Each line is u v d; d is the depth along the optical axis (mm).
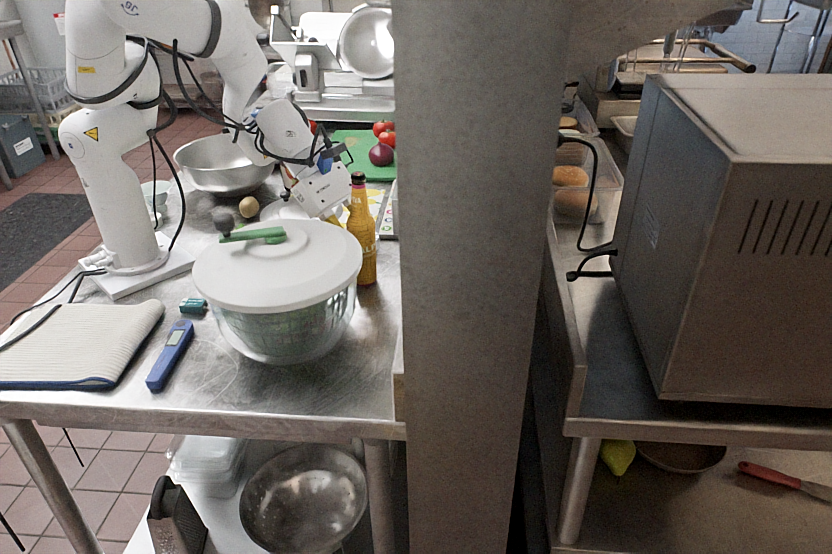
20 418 902
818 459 1154
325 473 1475
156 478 1836
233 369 933
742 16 4408
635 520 1047
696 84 861
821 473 1126
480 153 561
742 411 820
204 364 944
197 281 869
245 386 900
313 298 834
